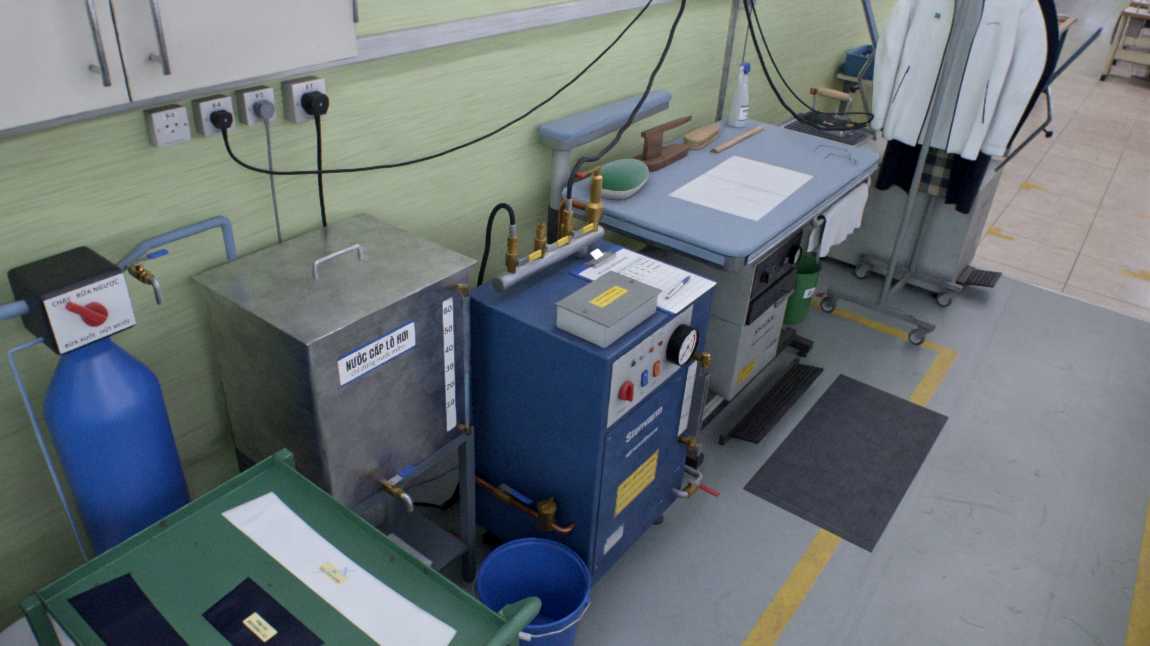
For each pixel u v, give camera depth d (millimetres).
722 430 2950
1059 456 2918
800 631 2196
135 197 1560
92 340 1324
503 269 2642
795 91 4164
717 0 3160
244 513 1371
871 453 2867
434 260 1766
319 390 1534
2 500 1548
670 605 2252
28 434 1547
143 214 1586
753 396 3145
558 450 1989
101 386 1372
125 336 1646
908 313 3529
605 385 1801
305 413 1584
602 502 2015
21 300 1286
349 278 1675
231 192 1731
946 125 3239
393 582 1267
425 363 1766
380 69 1941
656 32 2883
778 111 4072
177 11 1221
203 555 1288
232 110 1625
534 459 2063
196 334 1785
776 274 2813
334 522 1369
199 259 1725
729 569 2377
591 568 2122
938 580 2377
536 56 2395
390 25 1917
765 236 2280
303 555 1300
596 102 2734
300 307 1563
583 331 1817
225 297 1583
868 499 2660
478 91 2247
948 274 3835
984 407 3163
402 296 1622
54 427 1375
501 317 1925
